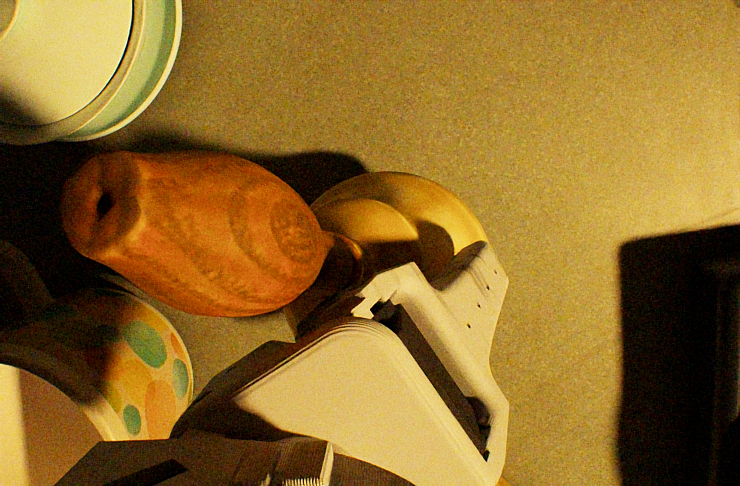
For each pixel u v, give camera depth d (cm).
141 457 8.7
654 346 25.7
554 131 23.6
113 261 6.2
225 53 23.2
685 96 23.0
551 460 27.2
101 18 18.4
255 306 8.6
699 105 23.1
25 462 22.5
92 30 18.4
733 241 24.4
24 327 19.3
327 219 16.4
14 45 17.9
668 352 25.7
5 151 24.4
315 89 23.5
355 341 9.4
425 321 12.2
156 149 24.3
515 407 26.5
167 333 24.1
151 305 24.9
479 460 9.7
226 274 7.4
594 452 27.0
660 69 22.8
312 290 12.4
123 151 6.2
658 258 24.7
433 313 12.1
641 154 23.7
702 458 24.0
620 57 22.8
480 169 24.1
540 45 22.8
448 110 23.5
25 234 25.3
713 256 23.3
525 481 27.5
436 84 23.3
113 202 6.1
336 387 9.5
